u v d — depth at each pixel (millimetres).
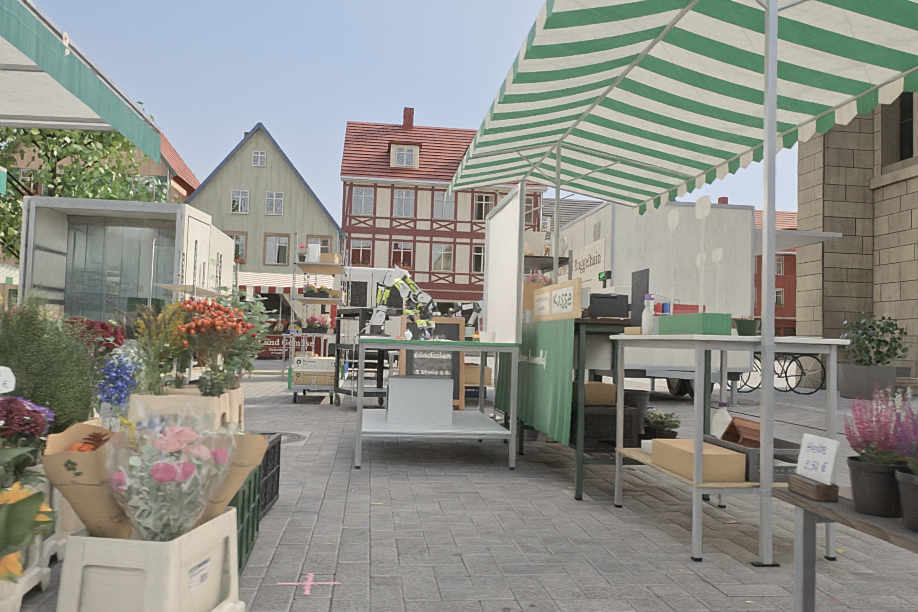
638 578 2353
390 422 4465
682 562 2544
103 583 1579
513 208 4650
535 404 4254
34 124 5910
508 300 4702
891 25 3150
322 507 3208
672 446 2801
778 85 3891
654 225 9365
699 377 2586
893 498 1334
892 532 1236
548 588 2232
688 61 3867
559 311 3865
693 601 2155
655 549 2695
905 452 1270
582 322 3523
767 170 2587
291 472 3994
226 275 14764
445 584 2235
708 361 3619
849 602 2188
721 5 3294
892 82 3592
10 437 2021
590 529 2958
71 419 2345
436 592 2164
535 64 3730
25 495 1194
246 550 2415
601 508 3343
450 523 2994
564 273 11499
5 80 4903
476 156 5550
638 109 4664
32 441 2027
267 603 2033
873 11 3080
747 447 2671
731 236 9488
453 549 2616
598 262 9784
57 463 1471
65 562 1576
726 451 2691
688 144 5092
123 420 1667
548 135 5432
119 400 2937
